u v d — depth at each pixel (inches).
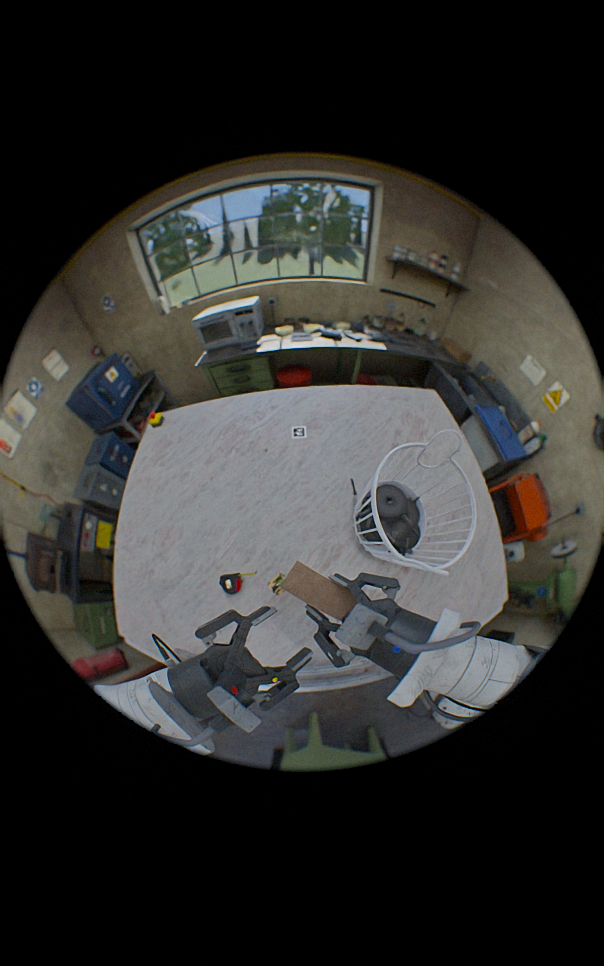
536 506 14.45
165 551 18.98
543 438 15.99
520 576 18.48
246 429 28.89
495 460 25.20
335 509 22.06
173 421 31.37
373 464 24.96
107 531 29.32
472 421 31.53
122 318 28.09
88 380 22.97
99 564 30.87
